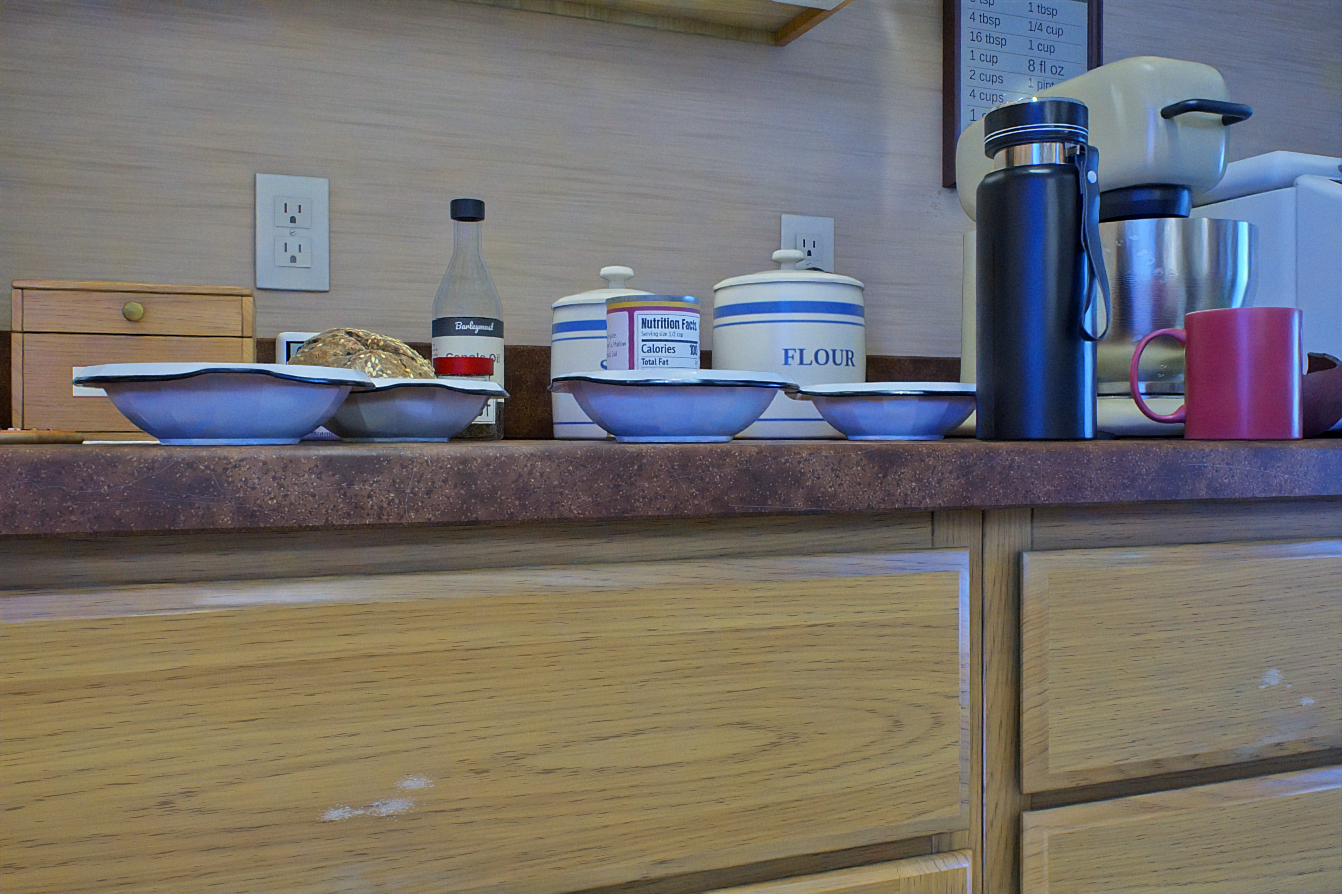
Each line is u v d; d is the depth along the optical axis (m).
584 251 1.265
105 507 0.516
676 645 0.633
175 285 0.930
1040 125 0.795
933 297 1.435
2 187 1.055
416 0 1.195
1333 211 1.130
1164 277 0.997
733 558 0.654
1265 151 1.645
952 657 0.701
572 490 0.597
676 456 0.619
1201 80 1.033
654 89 1.294
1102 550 0.752
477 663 0.591
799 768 0.662
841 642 0.672
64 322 0.904
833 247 1.376
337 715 0.566
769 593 0.654
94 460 0.514
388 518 0.562
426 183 1.200
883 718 0.683
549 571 0.611
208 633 0.543
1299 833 0.811
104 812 0.527
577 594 0.611
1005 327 0.802
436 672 0.584
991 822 0.738
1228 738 0.786
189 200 1.115
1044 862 0.730
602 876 0.621
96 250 1.085
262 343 1.120
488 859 0.594
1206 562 0.778
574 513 0.598
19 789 0.514
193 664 0.541
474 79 1.218
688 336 0.900
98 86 1.084
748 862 0.657
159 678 0.535
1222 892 0.784
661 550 0.652
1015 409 0.798
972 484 0.691
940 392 0.882
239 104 1.131
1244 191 1.227
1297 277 1.166
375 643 0.572
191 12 1.114
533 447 0.594
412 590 0.582
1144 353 1.021
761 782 0.653
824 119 1.376
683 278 1.309
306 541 0.580
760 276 1.103
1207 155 1.036
